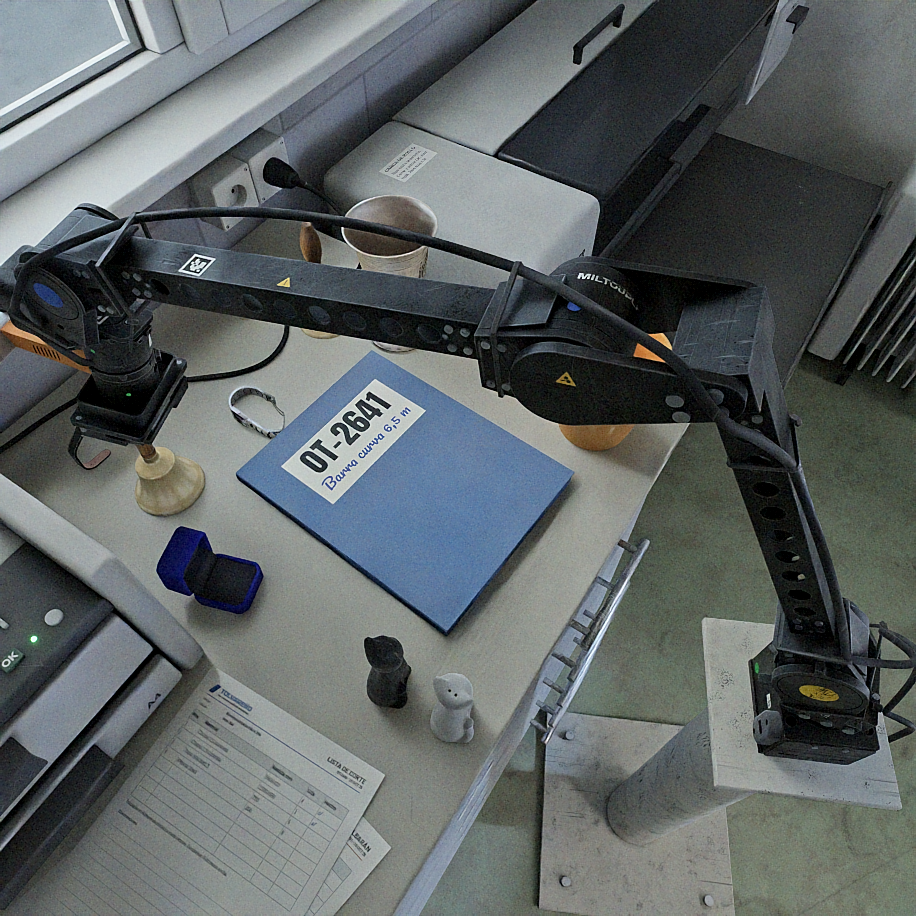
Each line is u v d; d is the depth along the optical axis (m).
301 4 1.067
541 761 1.514
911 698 1.576
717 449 1.951
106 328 0.598
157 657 0.662
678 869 1.389
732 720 0.733
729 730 0.727
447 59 1.352
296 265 0.485
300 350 0.967
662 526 1.822
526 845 1.427
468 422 0.878
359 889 0.618
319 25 1.055
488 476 0.834
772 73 1.839
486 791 1.153
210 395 0.926
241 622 0.754
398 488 0.826
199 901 0.612
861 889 1.378
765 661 0.722
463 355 0.455
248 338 0.981
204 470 0.861
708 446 1.957
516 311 0.410
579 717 1.551
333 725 0.694
